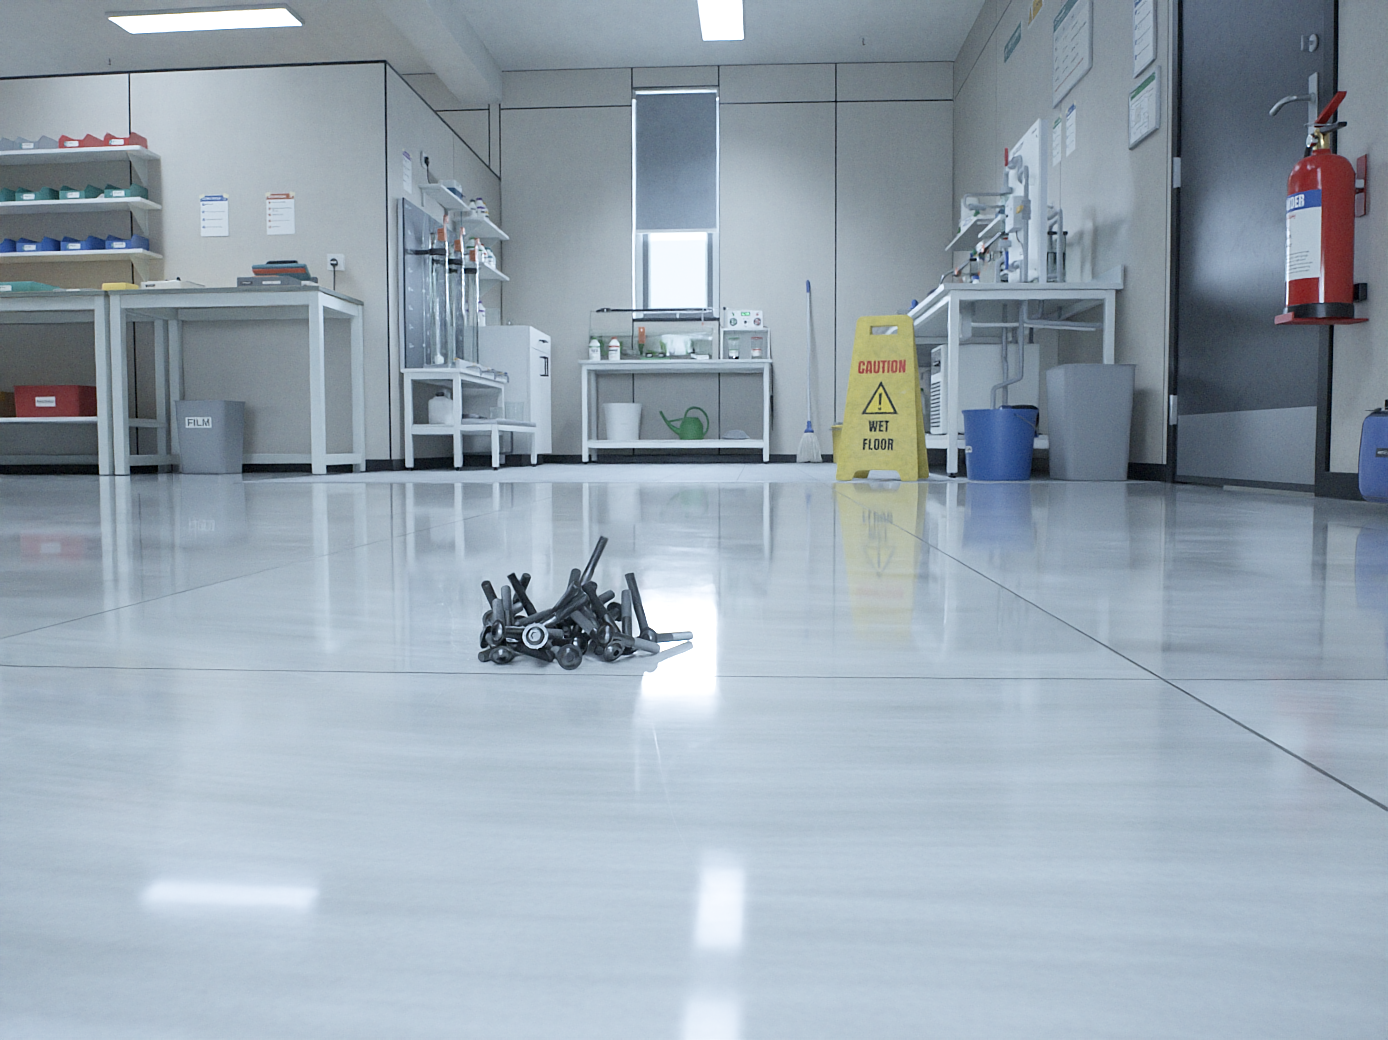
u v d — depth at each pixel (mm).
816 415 8246
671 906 320
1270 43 3049
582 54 7887
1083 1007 259
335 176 5743
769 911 316
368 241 5755
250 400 5850
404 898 325
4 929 300
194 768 456
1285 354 2988
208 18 7027
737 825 388
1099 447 4031
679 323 8264
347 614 878
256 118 5749
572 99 8204
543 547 1454
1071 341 5058
